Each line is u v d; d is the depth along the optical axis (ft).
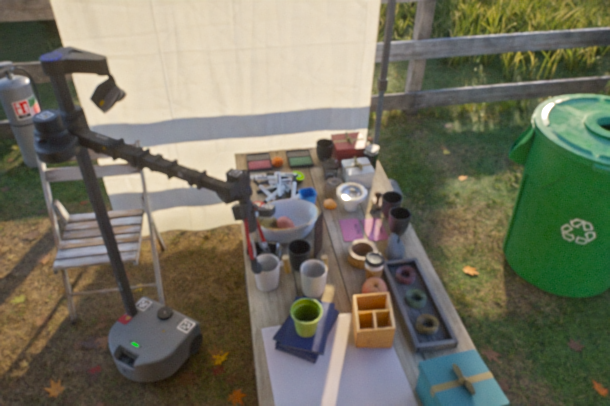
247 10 7.610
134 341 7.432
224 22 7.655
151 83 8.035
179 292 8.851
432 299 5.413
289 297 5.508
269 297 5.508
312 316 5.018
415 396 4.603
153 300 8.083
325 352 4.959
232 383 7.456
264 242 5.608
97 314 8.475
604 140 7.486
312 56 8.222
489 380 4.280
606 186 7.244
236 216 5.292
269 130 8.910
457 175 11.661
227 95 8.392
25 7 10.689
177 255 9.581
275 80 8.366
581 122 7.904
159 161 5.124
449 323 5.123
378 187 7.108
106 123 8.366
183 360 7.640
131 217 8.150
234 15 7.617
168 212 9.657
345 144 7.375
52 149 5.291
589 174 7.274
